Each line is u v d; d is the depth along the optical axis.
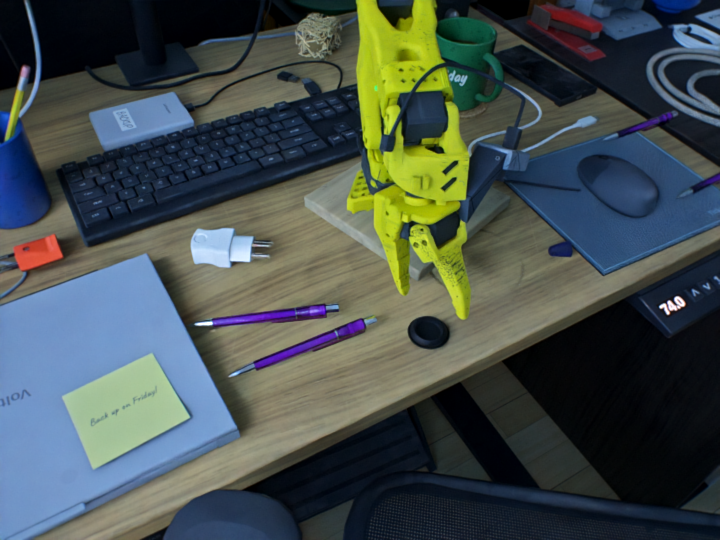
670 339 0.939
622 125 0.802
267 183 0.680
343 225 0.632
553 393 1.275
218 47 0.919
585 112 0.821
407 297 0.580
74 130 0.757
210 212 0.656
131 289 0.551
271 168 0.689
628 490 1.160
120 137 0.725
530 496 0.659
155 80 0.837
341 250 0.622
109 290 0.549
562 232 0.647
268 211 0.660
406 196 0.480
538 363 1.286
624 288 0.601
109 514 0.429
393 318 0.562
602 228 0.653
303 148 0.712
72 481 0.425
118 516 0.428
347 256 0.616
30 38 1.152
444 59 0.504
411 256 0.598
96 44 1.229
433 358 0.532
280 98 0.821
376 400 0.501
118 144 0.726
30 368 0.489
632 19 1.011
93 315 0.529
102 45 1.237
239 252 0.590
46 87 0.827
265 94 0.828
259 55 0.904
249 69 0.874
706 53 0.952
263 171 0.684
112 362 0.496
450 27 0.789
